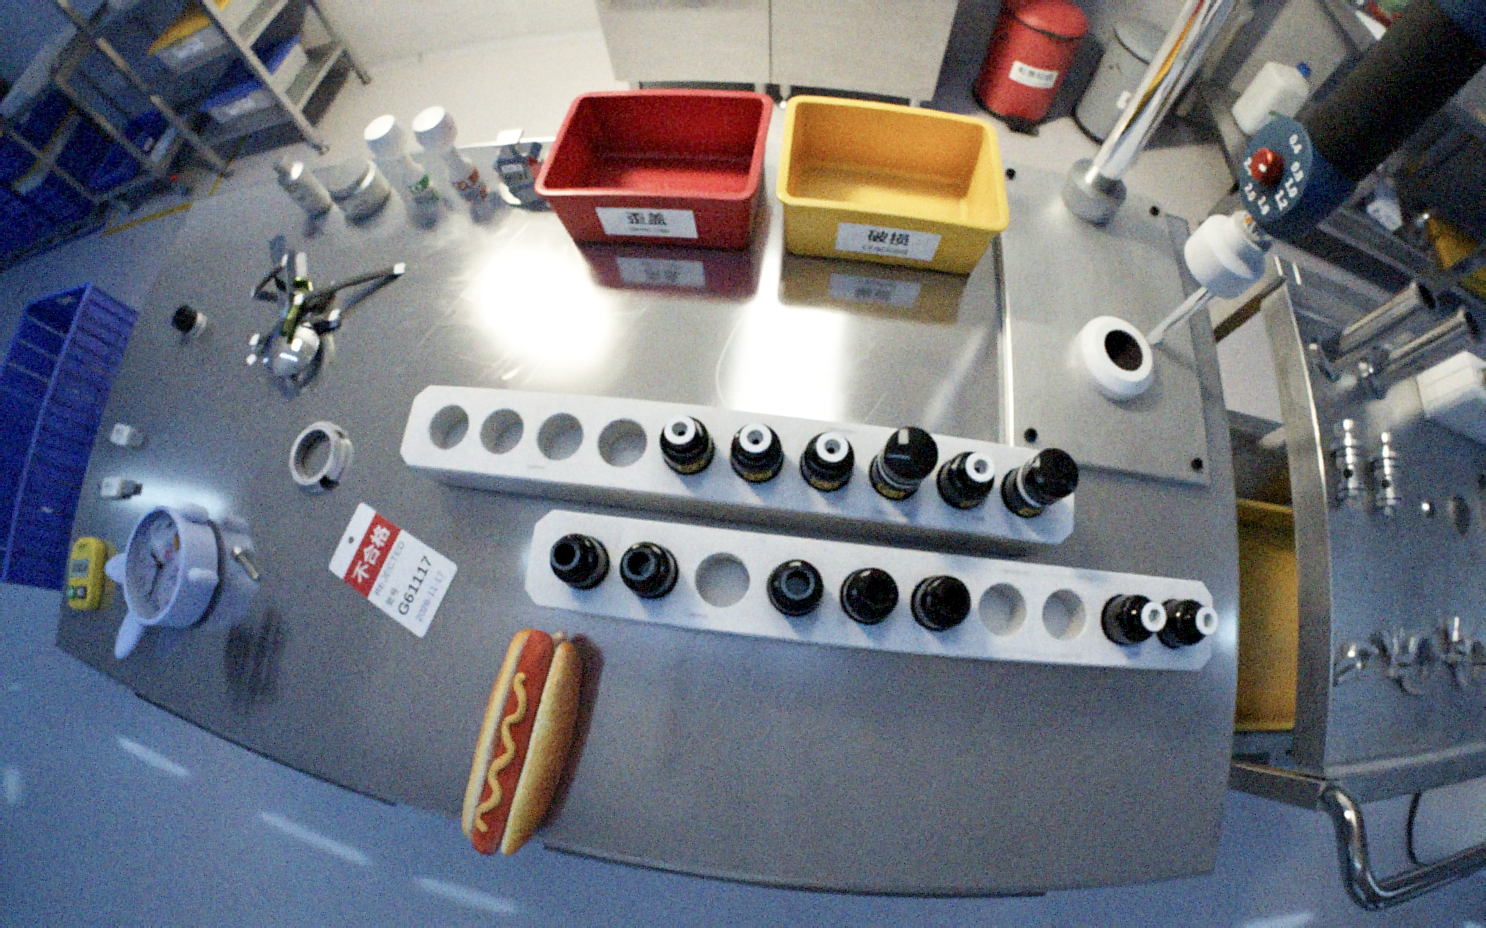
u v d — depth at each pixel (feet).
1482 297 3.705
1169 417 1.289
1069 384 1.309
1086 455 1.272
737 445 1.084
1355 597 1.182
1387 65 0.354
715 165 1.495
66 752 3.604
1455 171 3.461
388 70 5.231
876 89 4.266
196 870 3.424
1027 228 1.405
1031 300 1.357
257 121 4.282
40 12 2.344
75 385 2.151
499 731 1.086
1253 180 0.673
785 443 1.159
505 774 1.051
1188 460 1.265
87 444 2.304
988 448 1.149
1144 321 1.345
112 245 5.029
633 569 1.057
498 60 5.113
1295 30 3.177
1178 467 1.262
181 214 4.983
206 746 3.671
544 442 1.218
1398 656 1.090
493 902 3.462
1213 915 3.261
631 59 4.153
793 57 4.042
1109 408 1.295
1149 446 1.274
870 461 1.148
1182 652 1.053
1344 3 2.001
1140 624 0.968
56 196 4.325
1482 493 1.228
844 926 3.411
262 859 3.479
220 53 3.279
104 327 2.288
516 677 1.073
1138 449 1.273
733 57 4.097
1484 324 4.355
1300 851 3.307
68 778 3.543
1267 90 3.408
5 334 4.956
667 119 1.381
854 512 1.128
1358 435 1.280
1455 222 3.952
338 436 1.352
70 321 2.500
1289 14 3.052
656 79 4.379
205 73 4.574
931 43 3.688
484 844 1.012
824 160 1.475
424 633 1.254
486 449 1.185
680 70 4.268
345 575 1.285
